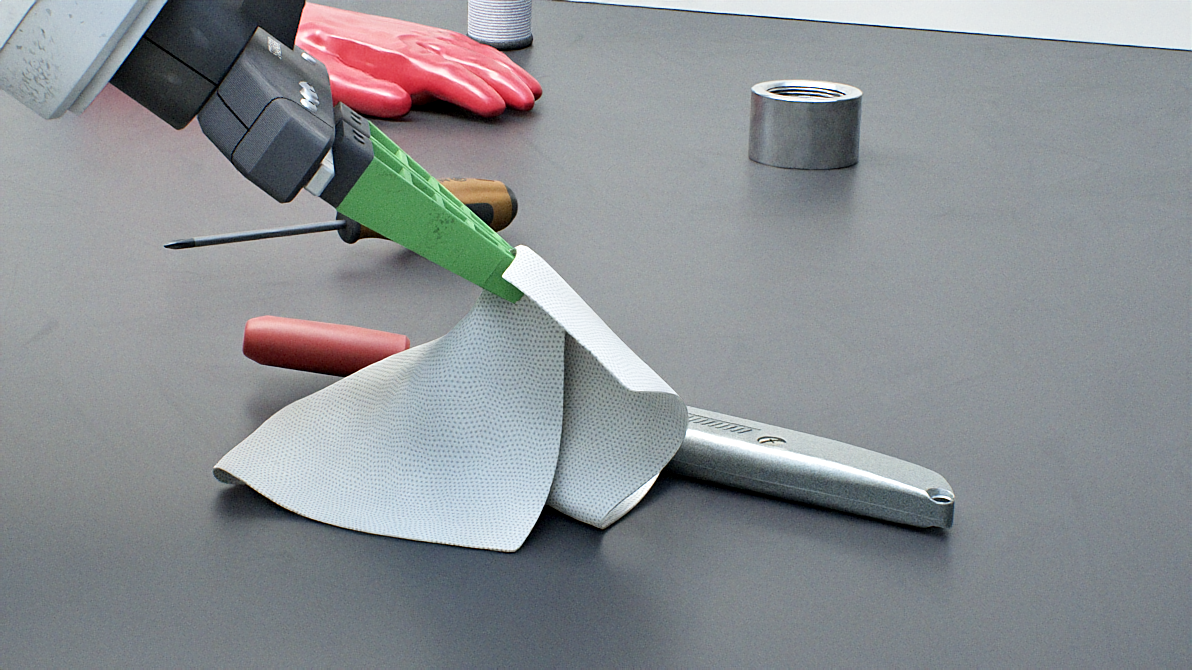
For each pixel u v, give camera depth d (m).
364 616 0.800
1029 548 0.875
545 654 0.776
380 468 0.899
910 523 0.887
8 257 1.211
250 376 1.040
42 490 0.903
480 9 1.794
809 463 0.902
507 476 0.885
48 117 0.839
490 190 1.255
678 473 0.931
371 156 0.841
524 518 0.871
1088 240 1.304
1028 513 0.908
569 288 0.873
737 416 1.007
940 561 0.860
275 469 0.907
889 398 1.035
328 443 0.917
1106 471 0.955
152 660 0.763
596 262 1.233
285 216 1.305
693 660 0.774
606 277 1.206
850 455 0.907
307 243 1.253
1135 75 1.769
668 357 1.082
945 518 0.880
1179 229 1.332
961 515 0.904
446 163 1.437
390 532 0.869
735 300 1.173
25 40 0.810
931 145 1.522
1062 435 0.995
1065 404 1.034
